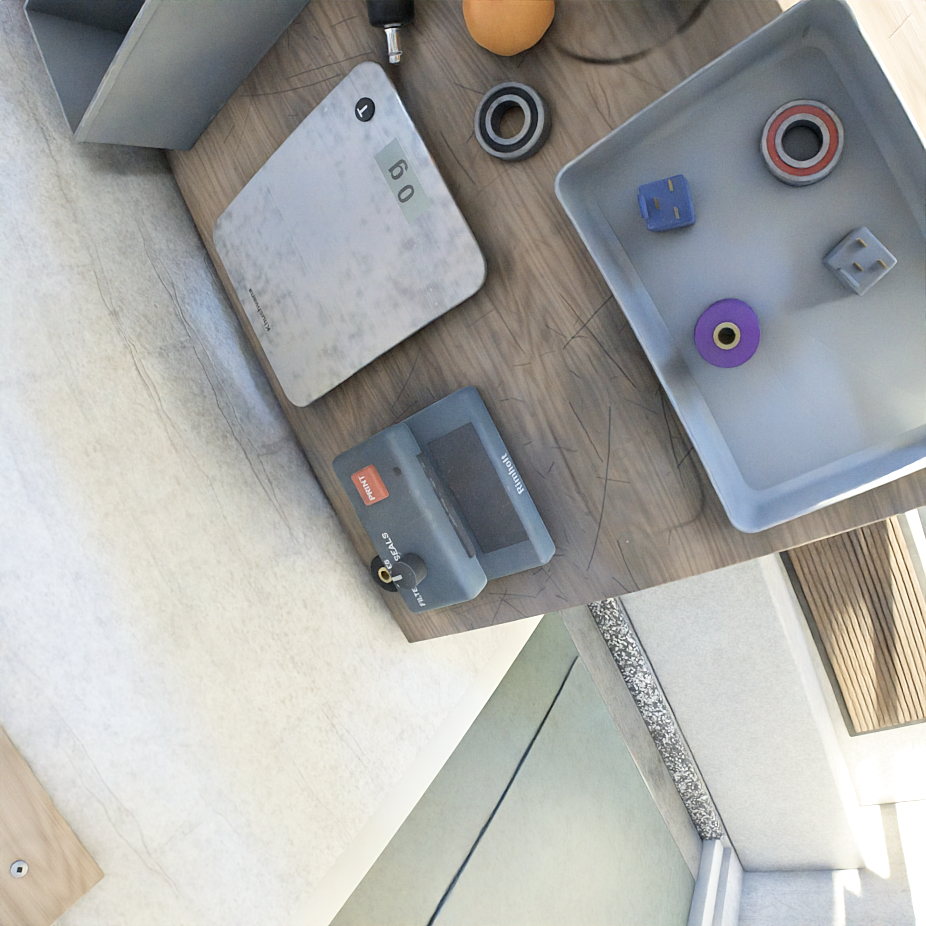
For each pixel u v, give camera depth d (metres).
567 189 0.334
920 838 0.958
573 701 0.883
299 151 0.415
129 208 0.478
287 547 0.510
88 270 0.427
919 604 0.915
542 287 0.387
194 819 0.351
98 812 0.304
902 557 0.911
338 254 0.430
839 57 0.255
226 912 0.338
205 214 0.513
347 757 0.476
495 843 0.633
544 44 0.329
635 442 0.393
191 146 0.492
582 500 0.426
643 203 0.302
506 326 0.409
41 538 0.339
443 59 0.361
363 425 0.502
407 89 0.381
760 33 0.248
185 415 0.468
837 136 0.261
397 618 0.565
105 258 0.444
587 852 0.768
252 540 0.482
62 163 0.430
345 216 0.415
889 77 0.229
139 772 0.335
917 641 0.934
